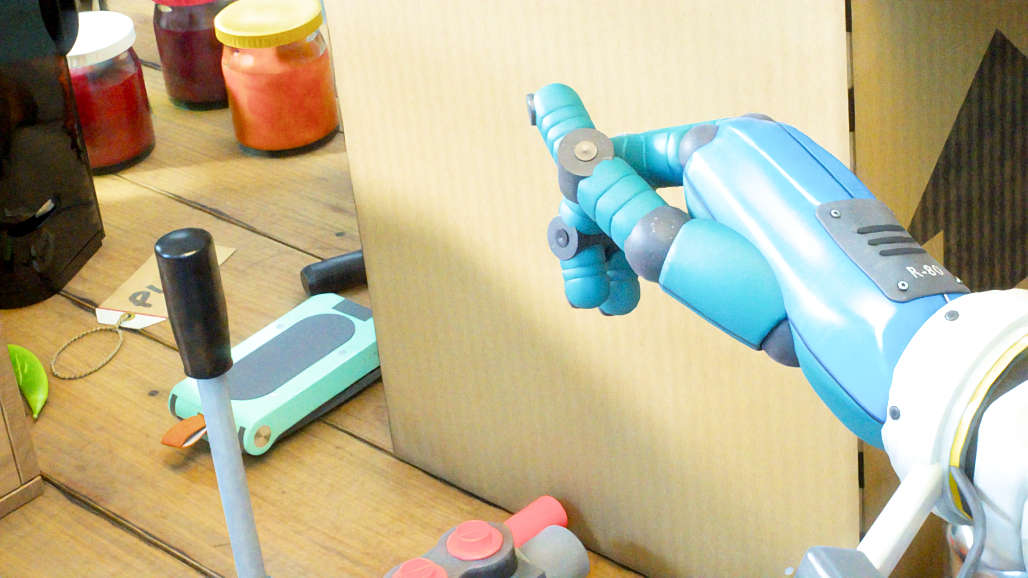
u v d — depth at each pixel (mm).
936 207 776
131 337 1134
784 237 593
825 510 811
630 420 871
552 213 849
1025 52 794
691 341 823
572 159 624
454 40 846
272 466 1014
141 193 1282
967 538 747
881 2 711
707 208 610
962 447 558
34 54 1143
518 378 912
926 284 583
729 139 612
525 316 889
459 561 837
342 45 899
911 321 575
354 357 1040
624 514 901
